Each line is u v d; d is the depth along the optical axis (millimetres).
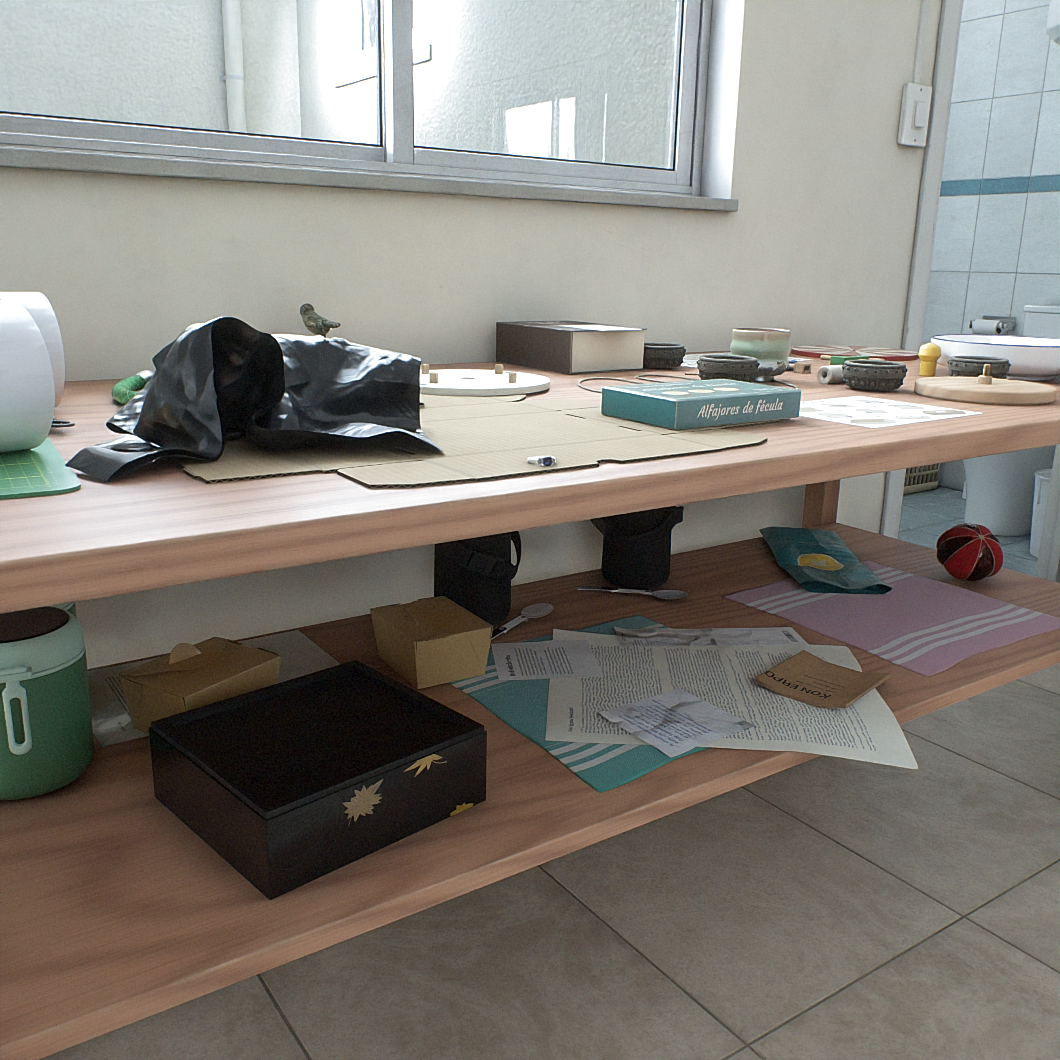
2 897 783
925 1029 1237
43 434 743
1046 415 1082
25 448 754
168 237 1235
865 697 1178
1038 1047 1212
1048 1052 1205
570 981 1307
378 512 617
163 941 737
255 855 791
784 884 1521
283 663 1241
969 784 1827
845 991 1299
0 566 501
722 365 1252
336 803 812
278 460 746
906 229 2035
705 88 1752
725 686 1199
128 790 942
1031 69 3772
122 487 663
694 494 770
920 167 2016
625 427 931
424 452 788
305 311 1311
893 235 2016
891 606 1496
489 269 1504
